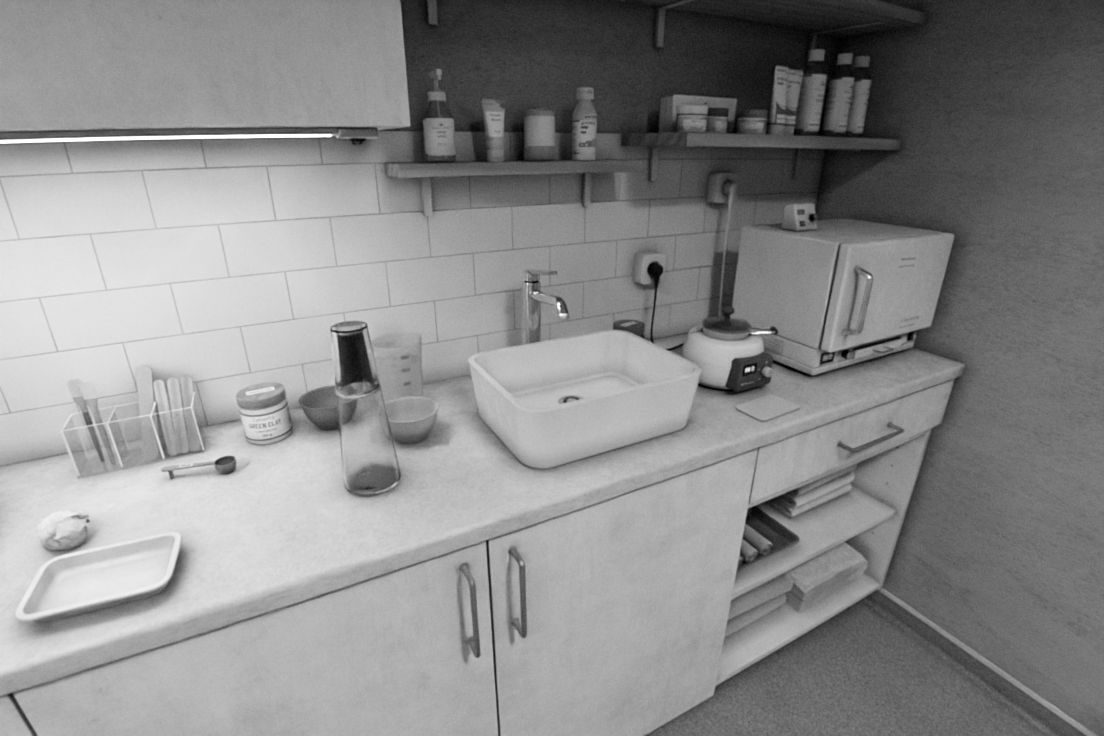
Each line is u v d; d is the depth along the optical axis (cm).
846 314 125.6
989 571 147.2
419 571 81.5
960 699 148.8
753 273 143.5
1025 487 136.0
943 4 132.1
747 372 122.4
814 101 136.1
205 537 79.1
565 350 124.0
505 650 96.5
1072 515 127.8
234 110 70.4
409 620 83.8
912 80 142.3
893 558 172.8
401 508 86.1
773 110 130.1
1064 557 130.6
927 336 151.6
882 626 173.3
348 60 74.6
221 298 104.2
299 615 74.3
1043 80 117.8
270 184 101.7
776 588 157.1
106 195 90.4
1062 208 119.4
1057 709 136.4
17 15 57.4
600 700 116.5
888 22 135.7
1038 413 130.8
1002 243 131.3
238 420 113.2
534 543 90.9
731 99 133.1
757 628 159.1
